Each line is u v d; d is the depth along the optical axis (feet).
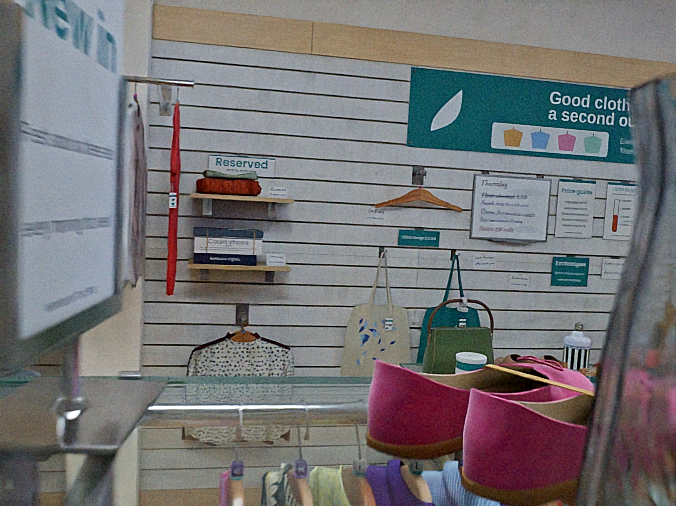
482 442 1.175
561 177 10.761
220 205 9.709
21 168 1.165
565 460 1.205
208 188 8.954
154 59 9.323
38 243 1.293
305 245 10.021
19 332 1.191
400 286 10.389
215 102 9.550
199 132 9.546
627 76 10.777
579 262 10.952
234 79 9.571
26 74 1.197
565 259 10.895
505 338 10.841
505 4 10.341
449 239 10.475
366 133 10.040
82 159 1.524
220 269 9.801
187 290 9.734
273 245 9.924
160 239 9.585
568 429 1.195
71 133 1.443
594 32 10.690
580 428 1.216
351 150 10.019
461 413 1.419
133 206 7.890
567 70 10.555
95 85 1.588
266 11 9.624
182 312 9.751
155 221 9.546
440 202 10.189
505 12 10.354
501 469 1.159
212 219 9.706
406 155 10.199
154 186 9.495
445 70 10.172
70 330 1.459
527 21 10.441
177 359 9.804
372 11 9.934
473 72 10.284
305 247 10.024
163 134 9.449
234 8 9.529
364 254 10.220
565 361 7.884
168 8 9.256
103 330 9.164
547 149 10.641
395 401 1.353
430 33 10.146
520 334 10.888
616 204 10.985
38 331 1.288
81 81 1.489
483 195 10.478
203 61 9.497
